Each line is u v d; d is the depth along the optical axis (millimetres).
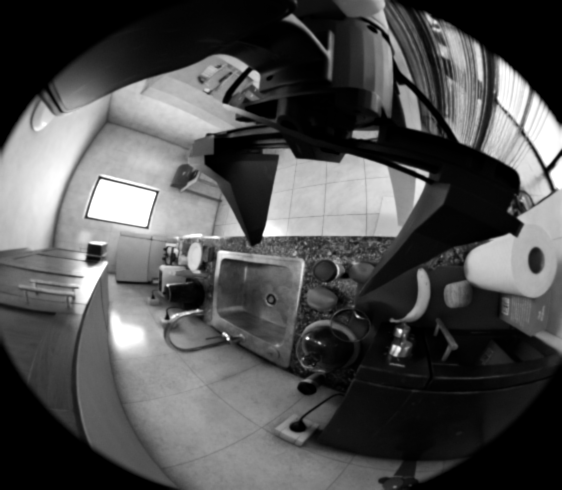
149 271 1487
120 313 660
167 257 1417
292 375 504
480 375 69
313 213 1638
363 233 1325
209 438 138
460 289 237
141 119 1163
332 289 496
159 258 1585
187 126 1555
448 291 264
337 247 508
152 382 284
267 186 119
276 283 839
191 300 879
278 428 198
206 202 2582
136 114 1032
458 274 288
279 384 439
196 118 1423
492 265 150
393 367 163
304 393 363
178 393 282
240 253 766
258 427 215
